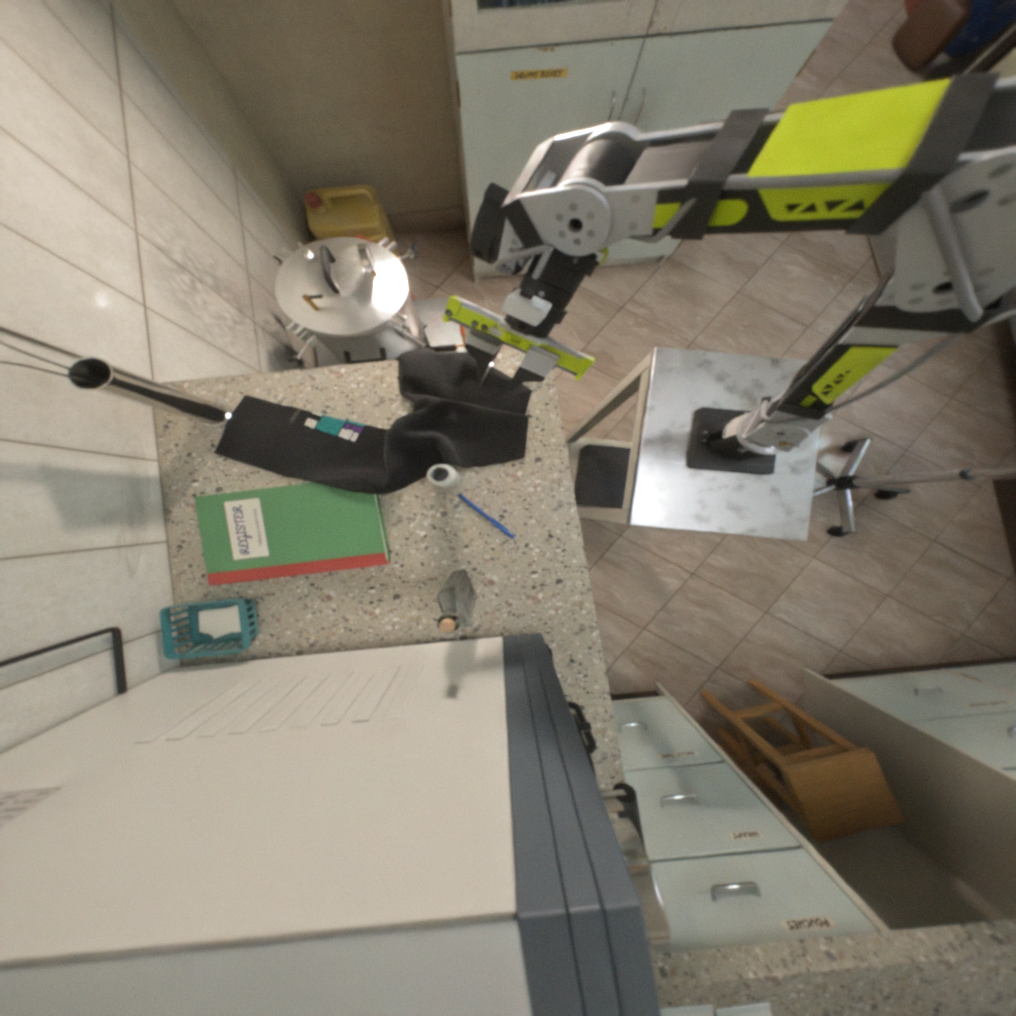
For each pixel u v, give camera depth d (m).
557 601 0.576
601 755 0.562
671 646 1.450
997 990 0.541
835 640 1.449
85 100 0.561
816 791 0.987
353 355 0.906
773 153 0.178
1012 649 1.445
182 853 0.226
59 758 0.341
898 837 1.130
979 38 1.519
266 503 0.565
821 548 1.472
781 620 1.456
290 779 0.283
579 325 1.528
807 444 0.563
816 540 1.473
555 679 0.403
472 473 0.588
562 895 0.182
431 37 0.929
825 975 0.543
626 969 0.172
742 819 0.816
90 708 0.444
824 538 1.473
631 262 1.532
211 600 0.578
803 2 0.722
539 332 0.347
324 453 0.587
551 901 0.179
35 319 0.449
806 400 0.346
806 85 1.587
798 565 1.467
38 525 0.423
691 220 0.206
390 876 0.200
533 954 0.173
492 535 0.582
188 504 0.587
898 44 1.570
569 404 1.508
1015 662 1.339
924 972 0.543
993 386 1.507
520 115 0.882
